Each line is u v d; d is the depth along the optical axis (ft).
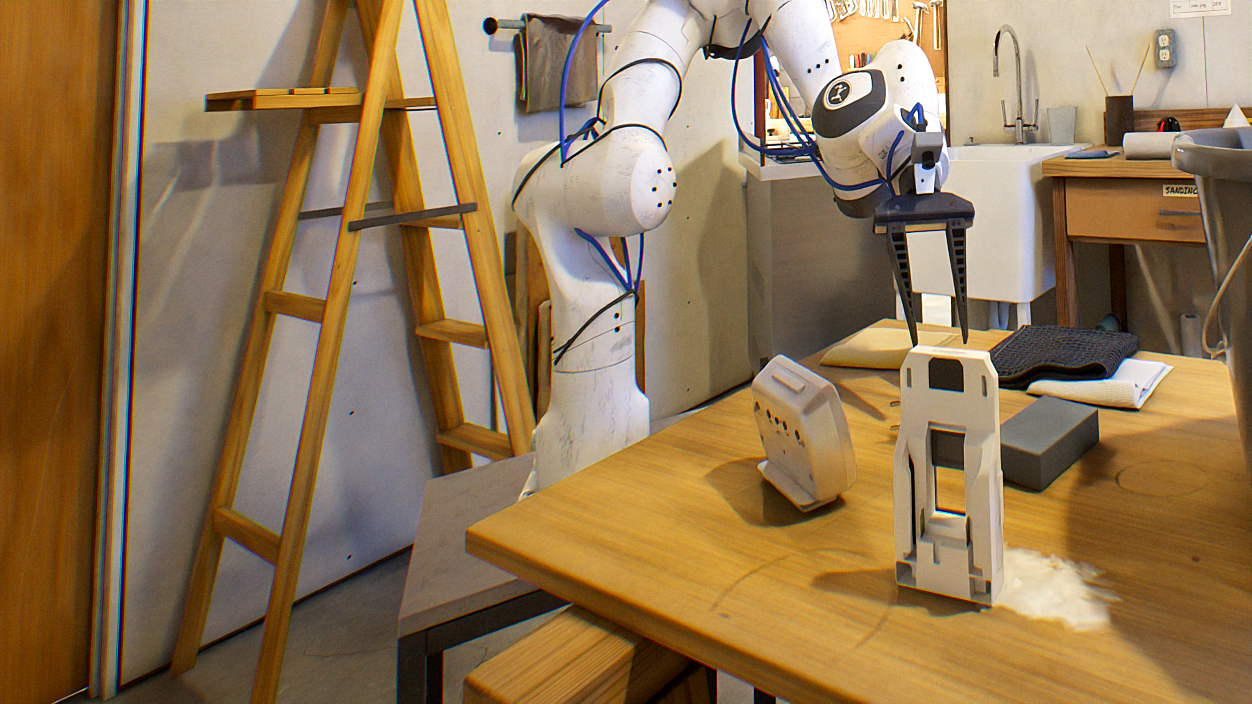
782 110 3.757
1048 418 2.496
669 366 10.491
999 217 7.740
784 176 8.906
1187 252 8.724
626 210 3.470
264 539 5.813
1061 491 2.252
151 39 6.289
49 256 5.900
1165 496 2.196
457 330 7.413
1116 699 1.487
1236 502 2.146
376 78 6.424
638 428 3.645
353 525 7.282
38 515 5.777
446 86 6.893
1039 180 7.880
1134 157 7.195
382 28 6.497
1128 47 9.171
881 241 9.311
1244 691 1.490
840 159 3.414
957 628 1.705
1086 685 1.525
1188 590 1.791
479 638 6.349
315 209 7.171
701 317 11.015
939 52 20.820
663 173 3.581
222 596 6.460
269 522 6.752
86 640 5.947
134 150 6.165
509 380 7.129
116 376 6.039
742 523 2.169
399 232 7.545
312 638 6.447
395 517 7.584
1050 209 8.123
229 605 6.495
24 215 5.805
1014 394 2.971
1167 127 8.246
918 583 1.837
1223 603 1.740
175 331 6.309
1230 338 2.015
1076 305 8.802
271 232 6.882
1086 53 9.429
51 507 5.835
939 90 20.172
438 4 6.899
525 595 2.940
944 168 3.328
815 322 8.932
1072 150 8.703
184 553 6.278
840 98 3.394
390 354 7.629
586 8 9.718
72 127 6.042
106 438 6.028
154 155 6.264
